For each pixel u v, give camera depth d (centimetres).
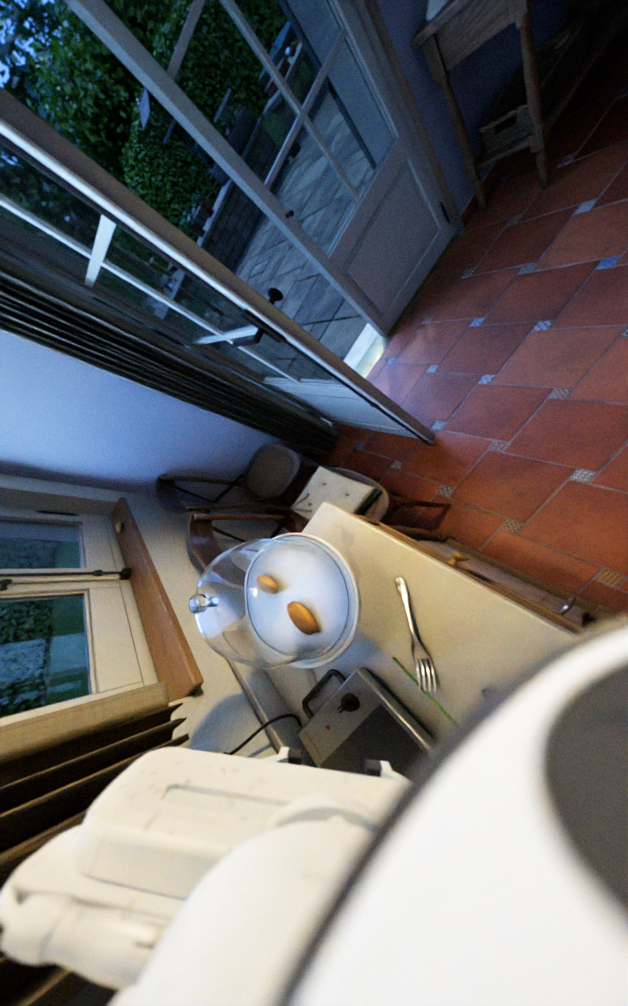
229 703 57.3
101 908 8.5
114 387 120.4
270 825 10.2
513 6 93.2
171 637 66.0
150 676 65.5
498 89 134.1
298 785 13.4
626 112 123.5
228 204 390.6
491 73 128.9
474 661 39.9
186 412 141.3
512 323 132.4
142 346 106.6
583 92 138.8
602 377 105.1
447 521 128.3
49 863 9.7
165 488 146.0
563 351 115.6
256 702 57.0
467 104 130.8
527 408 118.8
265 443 176.1
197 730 50.3
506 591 49.8
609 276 111.9
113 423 127.5
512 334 130.9
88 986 26.1
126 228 50.0
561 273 123.8
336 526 62.6
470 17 98.9
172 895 8.9
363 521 59.7
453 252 165.6
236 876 6.6
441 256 170.1
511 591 49.7
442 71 113.0
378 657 49.0
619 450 97.0
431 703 42.0
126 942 7.6
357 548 57.6
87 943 7.6
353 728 45.3
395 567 51.2
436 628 44.2
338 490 108.6
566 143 137.7
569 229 126.4
